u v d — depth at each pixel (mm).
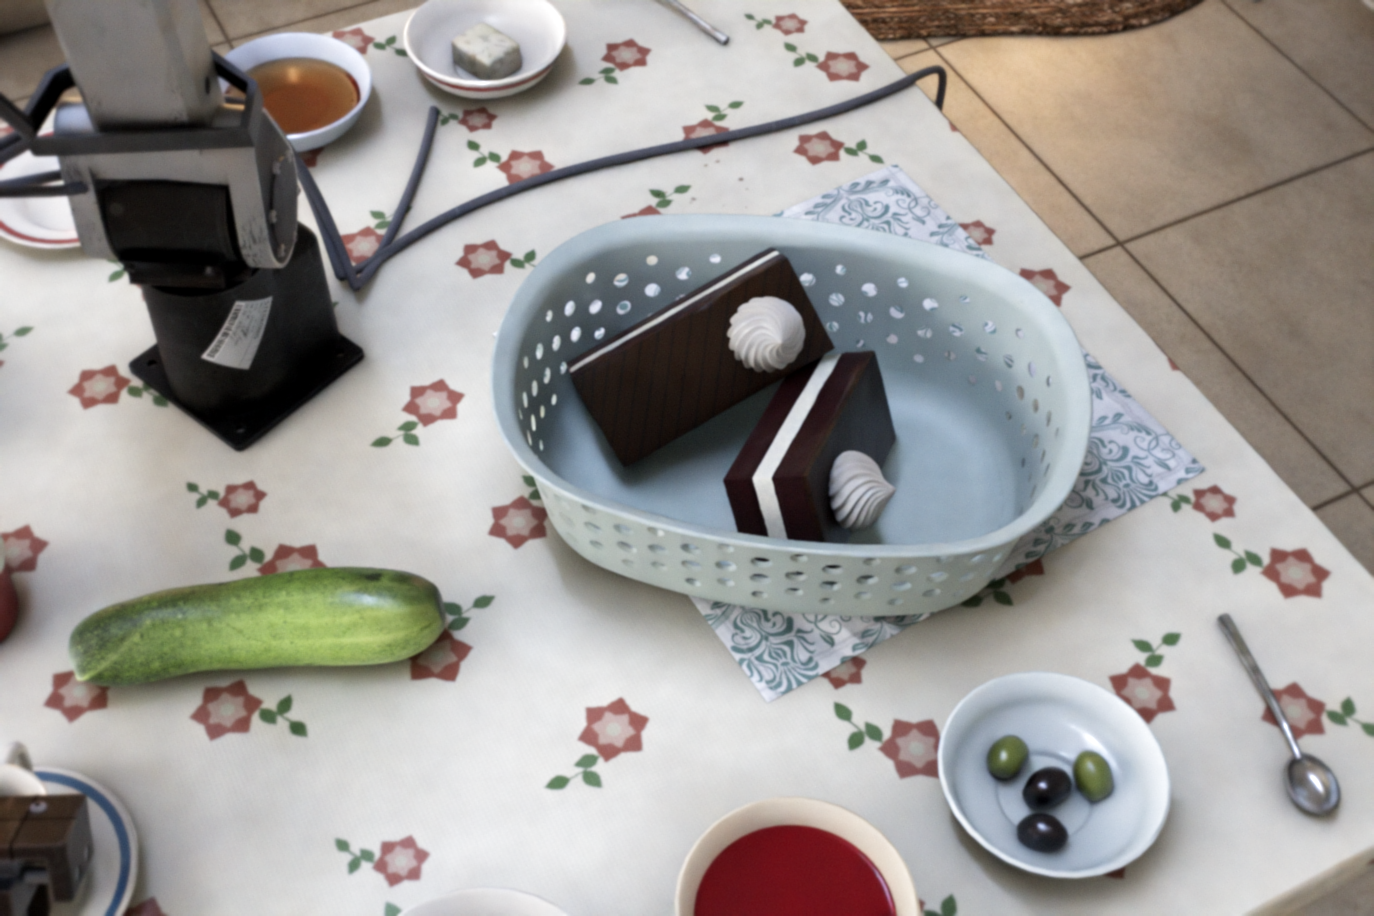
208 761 762
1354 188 2144
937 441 881
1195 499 867
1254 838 748
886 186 1011
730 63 1084
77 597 816
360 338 927
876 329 880
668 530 734
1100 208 2111
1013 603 824
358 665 795
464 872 731
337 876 728
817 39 1101
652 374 824
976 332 858
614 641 806
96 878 716
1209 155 2178
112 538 839
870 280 863
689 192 1006
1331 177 2157
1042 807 742
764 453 774
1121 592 830
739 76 1075
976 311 851
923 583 770
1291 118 2228
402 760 764
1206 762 771
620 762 766
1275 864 740
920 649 807
